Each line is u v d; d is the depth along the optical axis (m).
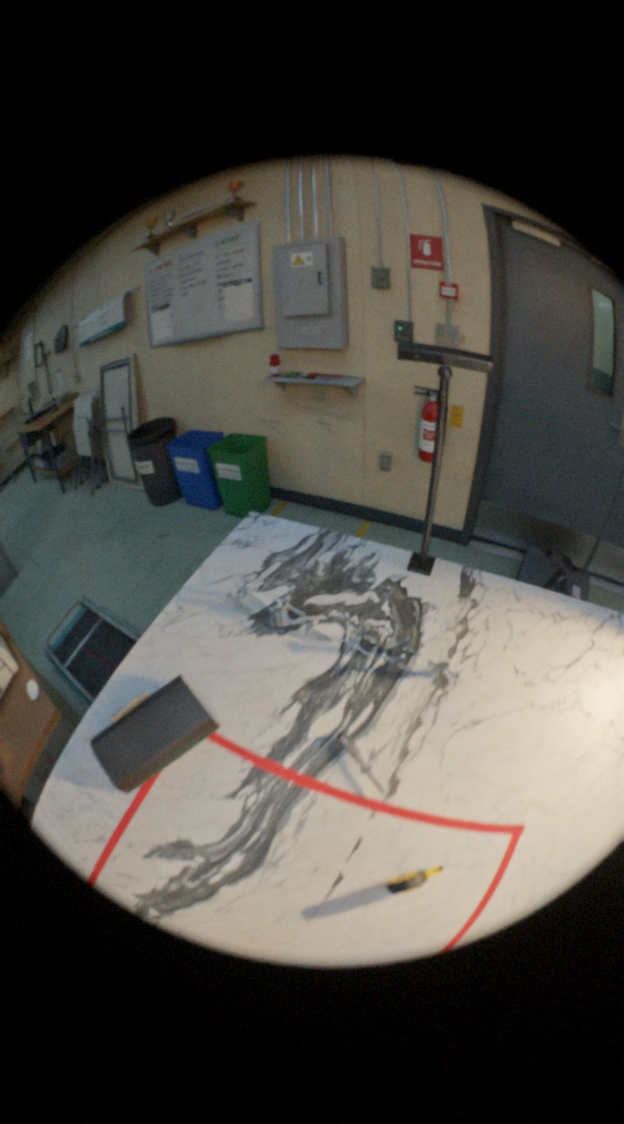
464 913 0.273
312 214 1.084
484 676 0.639
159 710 0.541
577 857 0.280
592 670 0.604
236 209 1.059
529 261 0.918
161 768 0.498
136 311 1.838
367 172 0.729
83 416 2.567
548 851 0.331
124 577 2.026
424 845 0.410
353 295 1.412
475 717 0.578
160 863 0.357
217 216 1.150
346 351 1.651
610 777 0.401
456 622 0.740
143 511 2.552
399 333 1.447
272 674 0.669
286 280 1.353
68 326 2.092
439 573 0.846
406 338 1.452
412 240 1.068
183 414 2.373
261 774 0.521
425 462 1.901
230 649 0.711
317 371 1.794
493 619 0.738
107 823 0.392
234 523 2.363
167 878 0.333
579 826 0.346
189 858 0.381
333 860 0.402
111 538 2.330
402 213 0.949
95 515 2.584
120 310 1.752
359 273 1.309
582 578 1.636
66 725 0.691
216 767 0.526
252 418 2.174
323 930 0.281
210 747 0.554
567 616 0.722
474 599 0.782
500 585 0.808
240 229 1.221
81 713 1.323
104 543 2.292
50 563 2.162
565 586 1.517
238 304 1.625
